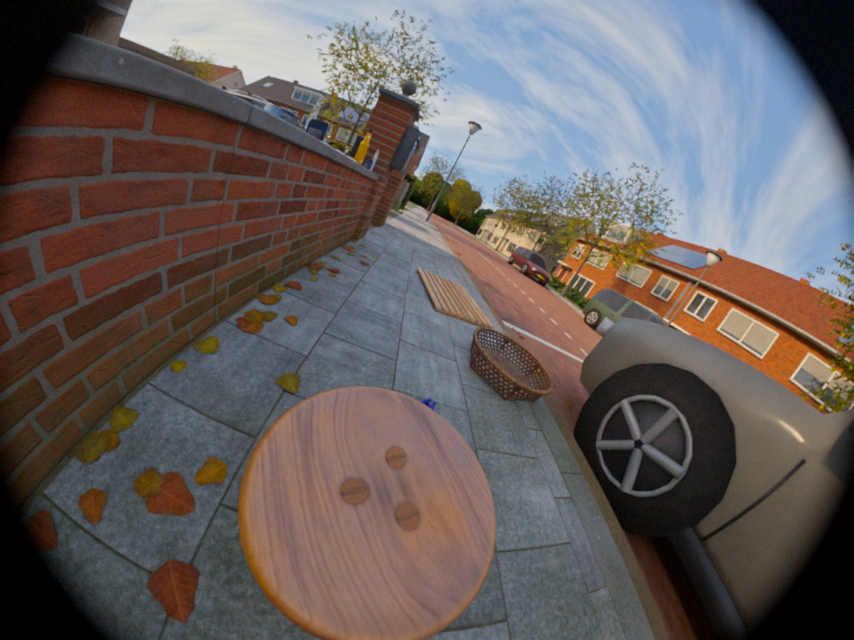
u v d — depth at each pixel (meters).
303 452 0.221
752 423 0.367
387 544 0.179
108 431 0.219
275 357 0.606
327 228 1.262
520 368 1.339
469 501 0.254
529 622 0.269
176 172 0.269
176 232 0.329
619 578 0.379
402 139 1.674
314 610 0.104
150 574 0.125
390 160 1.737
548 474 0.686
